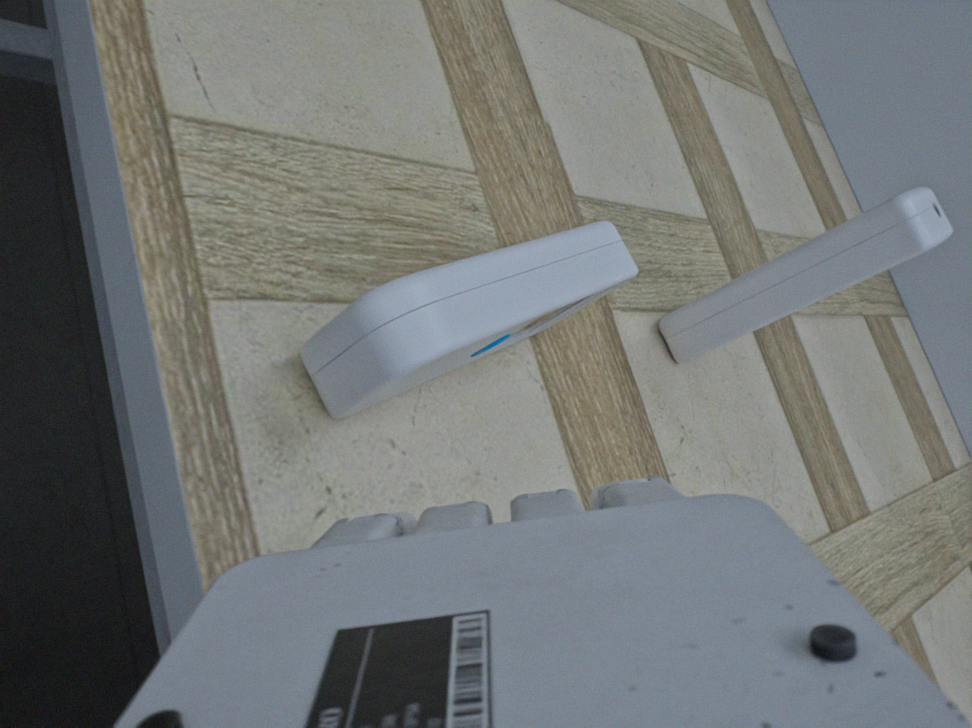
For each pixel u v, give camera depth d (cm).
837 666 7.1
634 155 47.5
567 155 42.1
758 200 58.5
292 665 8.4
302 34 31.6
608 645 8.0
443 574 10.0
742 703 6.8
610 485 16.5
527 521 11.2
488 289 24.3
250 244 26.0
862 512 50.3
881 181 74.7
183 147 25.6
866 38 75.0
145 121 25.0
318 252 27.9
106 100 24.5
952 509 62.0
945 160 70.7
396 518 17.0
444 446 28.4
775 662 7.3
